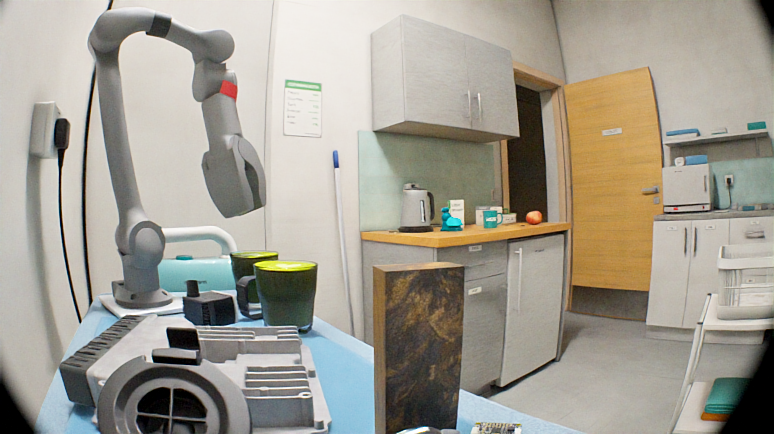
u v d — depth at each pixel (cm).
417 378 22.0
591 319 285.0
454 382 22.7
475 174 260.5
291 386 26.2
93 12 66.6
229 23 103.4
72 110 64.3
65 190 62.1
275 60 191.6
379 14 228.0
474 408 26.9
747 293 85.3
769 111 160.1
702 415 75.5
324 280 199.3
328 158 204.9
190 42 61.6
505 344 183.8
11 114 29.7
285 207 190.9
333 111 208.0
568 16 331.5
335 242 204.1
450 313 22.8
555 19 345.7
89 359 21.7
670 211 221.1
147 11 53.2
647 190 253.4
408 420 21.6
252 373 26.9
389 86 206.0
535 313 197.7
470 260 170.5
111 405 8.5
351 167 211.8
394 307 21.8
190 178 96.5
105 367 21.2
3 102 26.6
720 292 81.5
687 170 207.4
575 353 219.7
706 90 214.6
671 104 246.7
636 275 261.6
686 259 191.4
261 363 31.9
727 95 196.7
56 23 41.3
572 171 323.7
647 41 259.8
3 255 27.2
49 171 49.7
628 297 265.6
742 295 85.7
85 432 16.2
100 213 82.0
